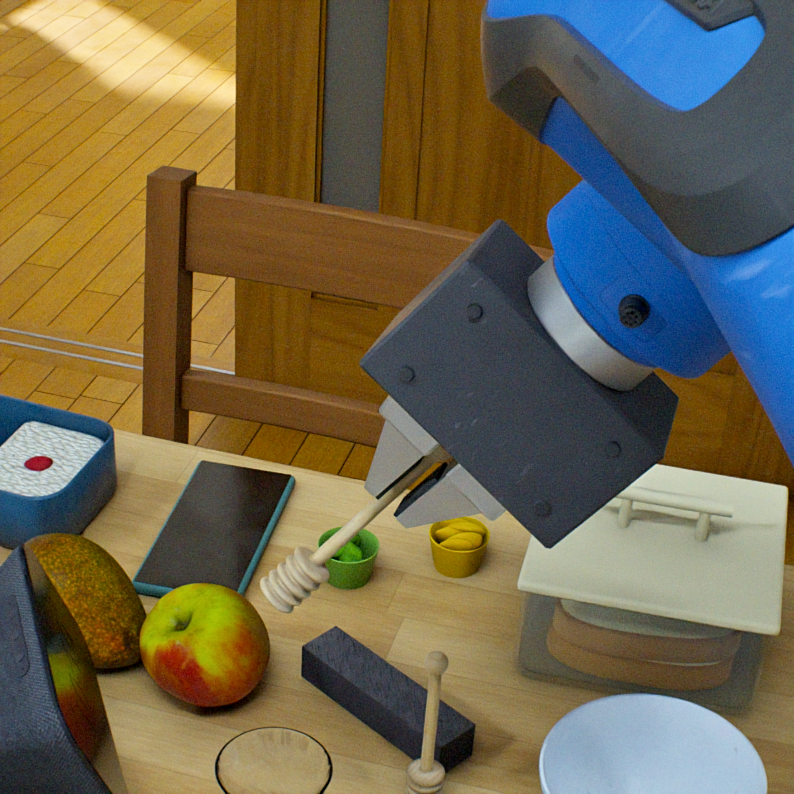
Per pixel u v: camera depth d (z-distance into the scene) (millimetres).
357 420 1346
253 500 1059
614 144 331
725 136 284
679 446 2323
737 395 2251
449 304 591
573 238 569
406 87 2152
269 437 2399
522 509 615
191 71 3770
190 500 1055
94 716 749
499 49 444
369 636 959
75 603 880
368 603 986
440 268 1262
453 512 647
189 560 999
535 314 592
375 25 2130
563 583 889
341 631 923
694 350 568
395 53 2131
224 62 3835
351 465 2346
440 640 959
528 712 906
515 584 1010
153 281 1332
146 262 1327
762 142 276
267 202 1285
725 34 313
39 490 1006
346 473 2327
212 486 1071
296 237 1291
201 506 1050
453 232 1251
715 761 822
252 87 2217
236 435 2400
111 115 3503
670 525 942
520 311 585
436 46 2113
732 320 290
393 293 1285
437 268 1263
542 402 596
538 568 900
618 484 600
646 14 354
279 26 2156
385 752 872
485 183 2198
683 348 566
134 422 2416
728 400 2260
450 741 847
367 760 866
